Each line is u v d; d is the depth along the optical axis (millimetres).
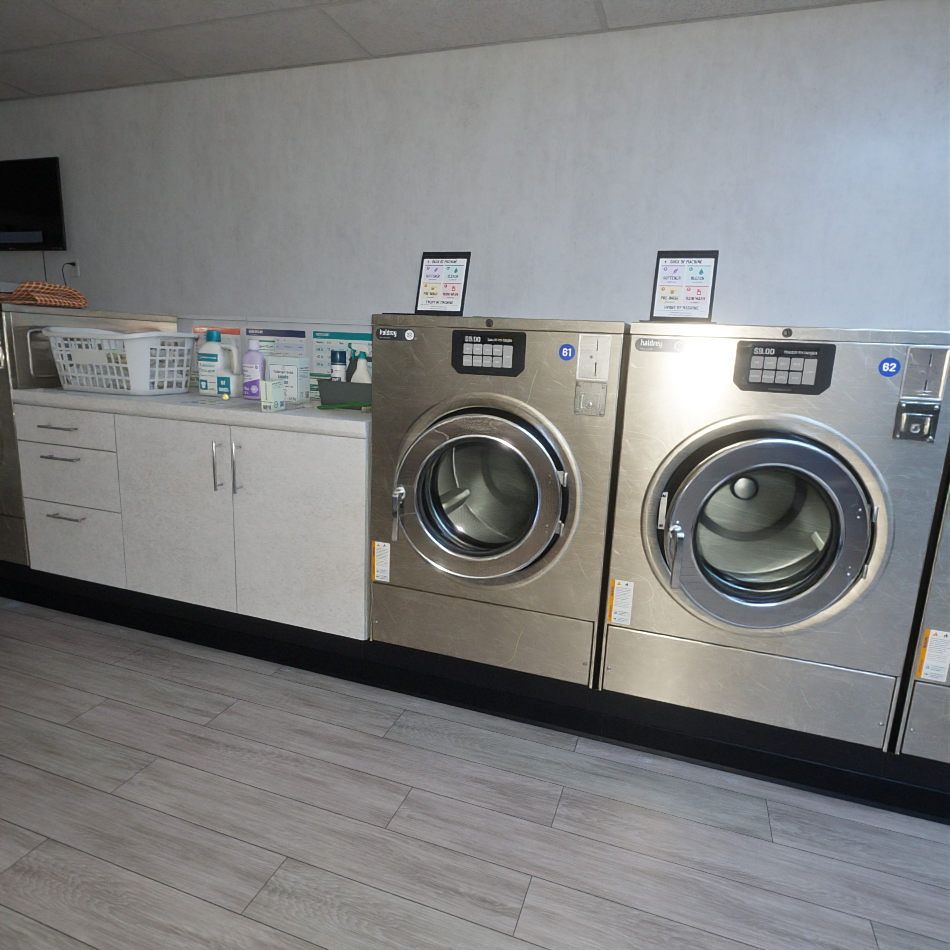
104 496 2695
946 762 1797
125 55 3338
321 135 3411
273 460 2368
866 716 1845
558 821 1765
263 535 2448
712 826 1773
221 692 2326
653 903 1516
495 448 2737
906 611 1760
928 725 1795
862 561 1751
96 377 2752
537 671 2175
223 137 3612
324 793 1833
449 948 1380
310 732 2114
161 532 2623
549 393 1985
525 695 2215
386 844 1657
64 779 1842
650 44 2813
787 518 2404
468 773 1946
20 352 2807
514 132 3075
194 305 3889
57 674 2397
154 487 2591
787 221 2761
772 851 1692
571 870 1601
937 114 2522
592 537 2023
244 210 3652
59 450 2735
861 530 1736
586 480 1995
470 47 3067
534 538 2051
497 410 2087
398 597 2309
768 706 1935
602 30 2847
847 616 1813
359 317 3531
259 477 2404
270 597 2492
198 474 2501
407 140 3258
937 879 1625
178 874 1537
